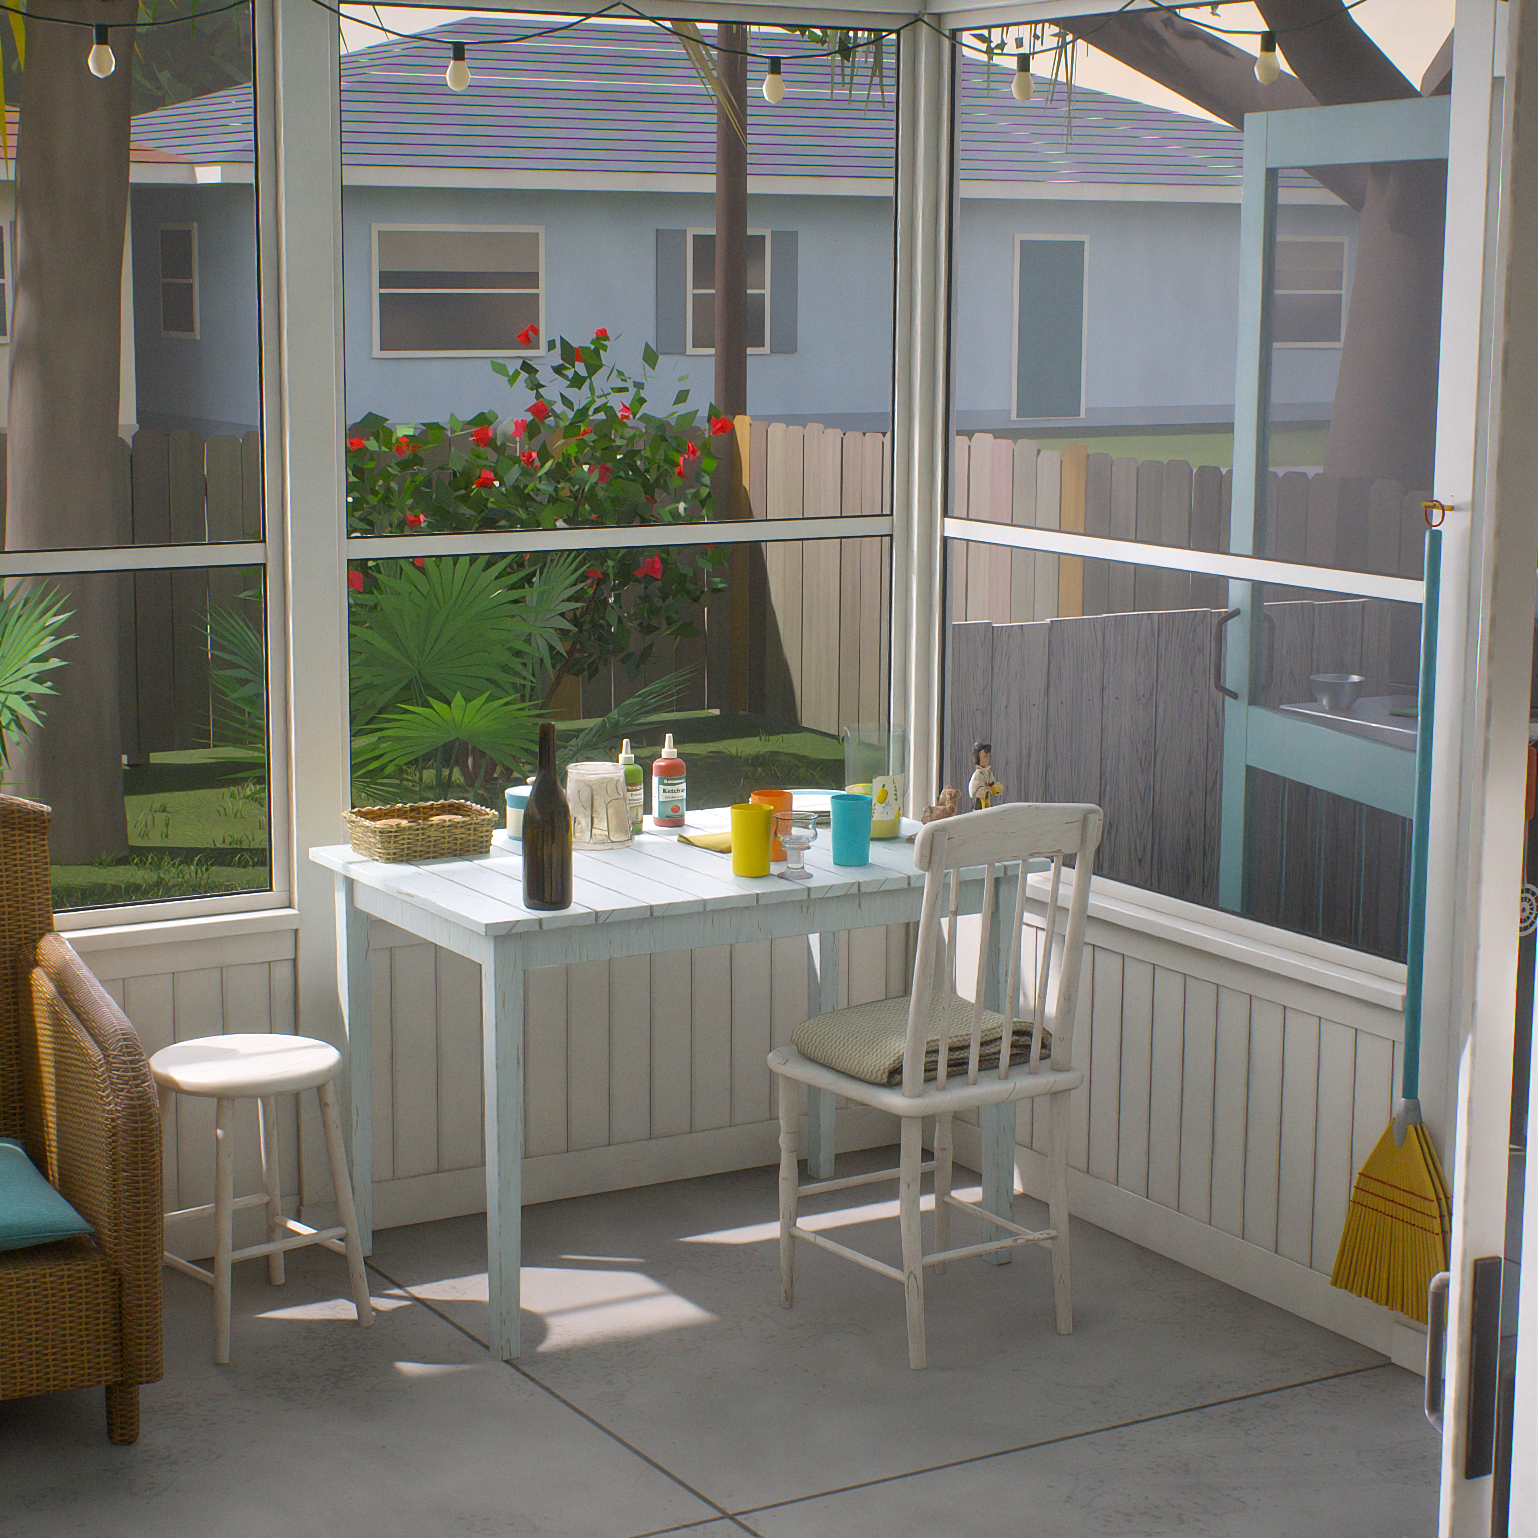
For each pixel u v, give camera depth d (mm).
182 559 5346
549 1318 5225
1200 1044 5448
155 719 11680
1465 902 4854
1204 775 6625
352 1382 4923
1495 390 2047
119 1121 4520
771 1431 4729
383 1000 5638
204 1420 4758
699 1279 5430
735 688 12927
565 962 4989
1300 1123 5230
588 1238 5653
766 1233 5689
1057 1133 5127
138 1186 4519
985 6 5743
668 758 5672
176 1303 5288
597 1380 4939
